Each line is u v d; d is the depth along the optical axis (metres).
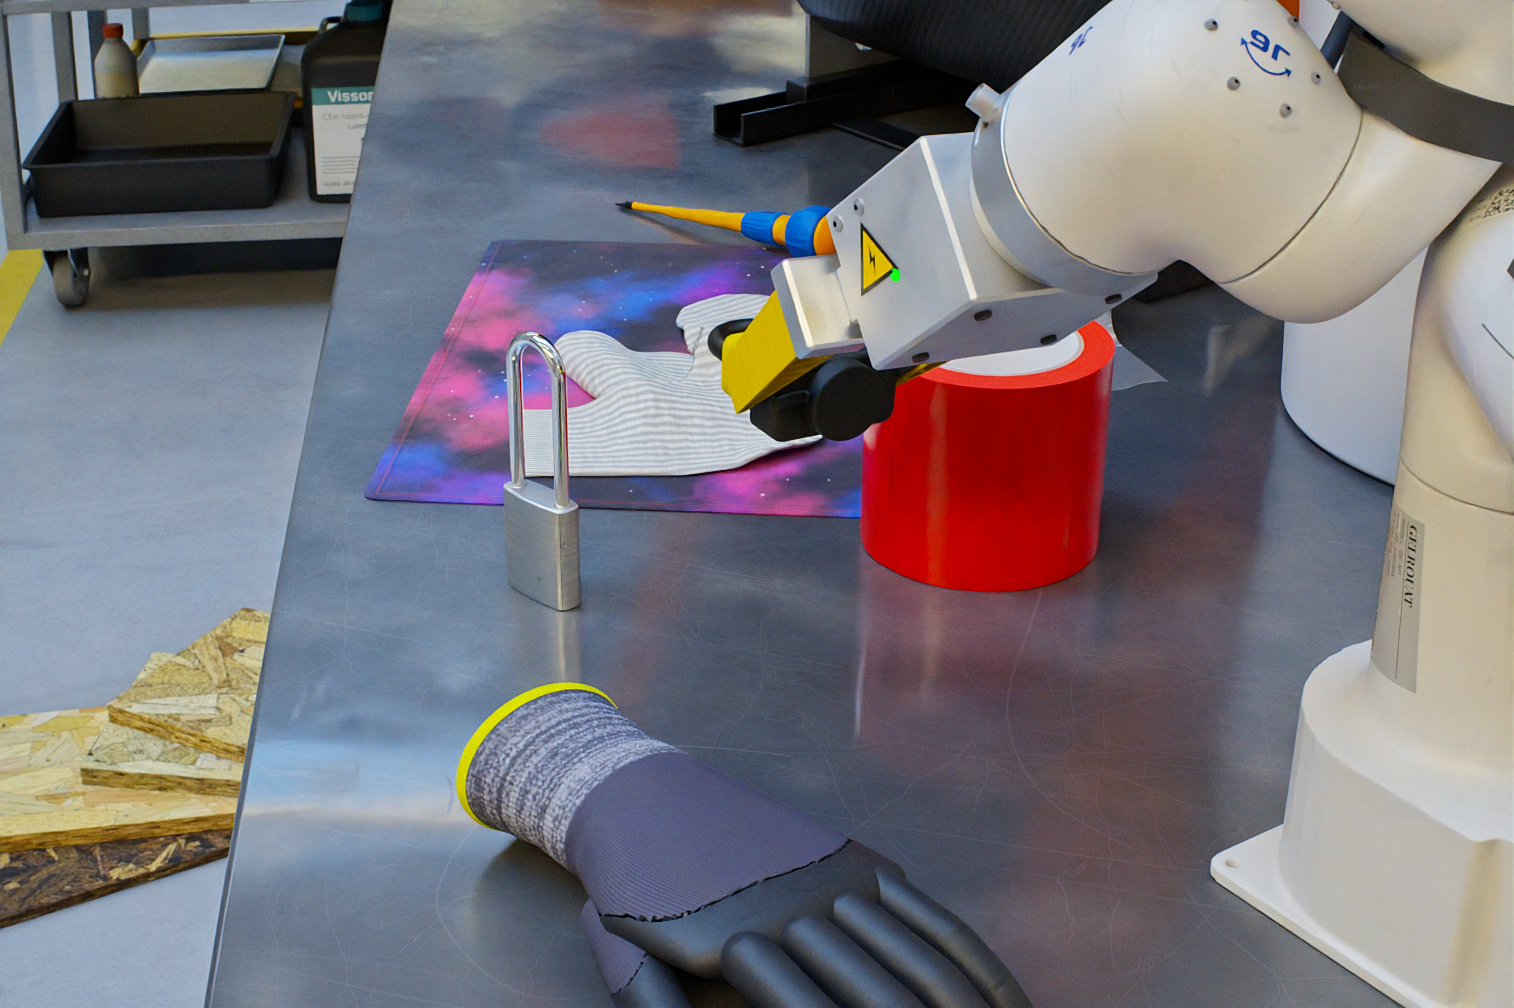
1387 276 0.713
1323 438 1.184
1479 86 0.674
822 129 1.682
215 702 2.303
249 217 3.380
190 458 2.983
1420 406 0.751
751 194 1.547
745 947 0.734
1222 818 0.886
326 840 0.867
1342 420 1.166
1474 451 0.733
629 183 1.566
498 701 0.960
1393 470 1.146
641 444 1.171
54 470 2.947
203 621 2.595
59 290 3.419
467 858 0.858
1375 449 1.151
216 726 2.262
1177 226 0.708
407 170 1.590
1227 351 1.311
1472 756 0.771
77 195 3.370
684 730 0.941
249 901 0.830
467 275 1.406
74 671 2.490
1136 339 1.325
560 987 0.790
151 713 2.281
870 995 0.723
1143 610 1.036
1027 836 0.875
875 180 0.799
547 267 1.416
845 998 0.727
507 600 1.038
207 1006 0.775
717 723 0.947
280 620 1.019
